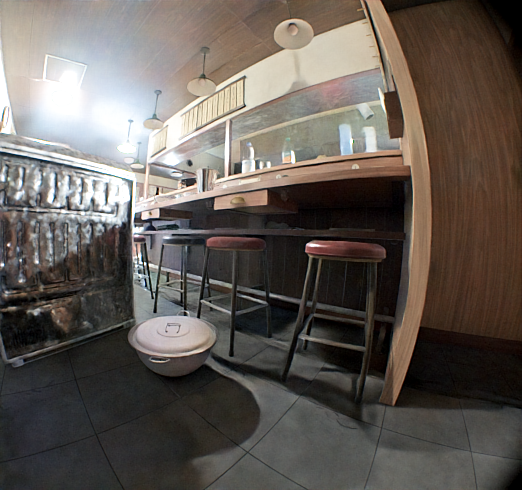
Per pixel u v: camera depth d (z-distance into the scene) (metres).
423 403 0.453
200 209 1.752
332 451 0.383
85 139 3.125
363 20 0.872
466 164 0.671
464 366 0.551
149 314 1.400
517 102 0.341
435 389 0.494
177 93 2.165
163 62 1.610
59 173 0.729
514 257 0.505
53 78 1.482
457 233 0.755
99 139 3.215
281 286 1.618
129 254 1.150
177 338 0.715
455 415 0.345
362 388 0.547
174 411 0.557
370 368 0.734
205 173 1.360
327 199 1.058
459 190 0.724
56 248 0.756
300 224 1.486
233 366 0.837
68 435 0.378
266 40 1.318
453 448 0.247
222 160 4.495
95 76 1.644
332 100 1.427
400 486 0.224
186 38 1.318
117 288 1.073
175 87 2.044
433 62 0.650
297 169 1.246
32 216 0.649
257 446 0.432
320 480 0.306
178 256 2.629
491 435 0.207
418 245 0.472
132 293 1.169
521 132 0.376
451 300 0.780
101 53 1.340
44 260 0.709
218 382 0.725
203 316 1.428
